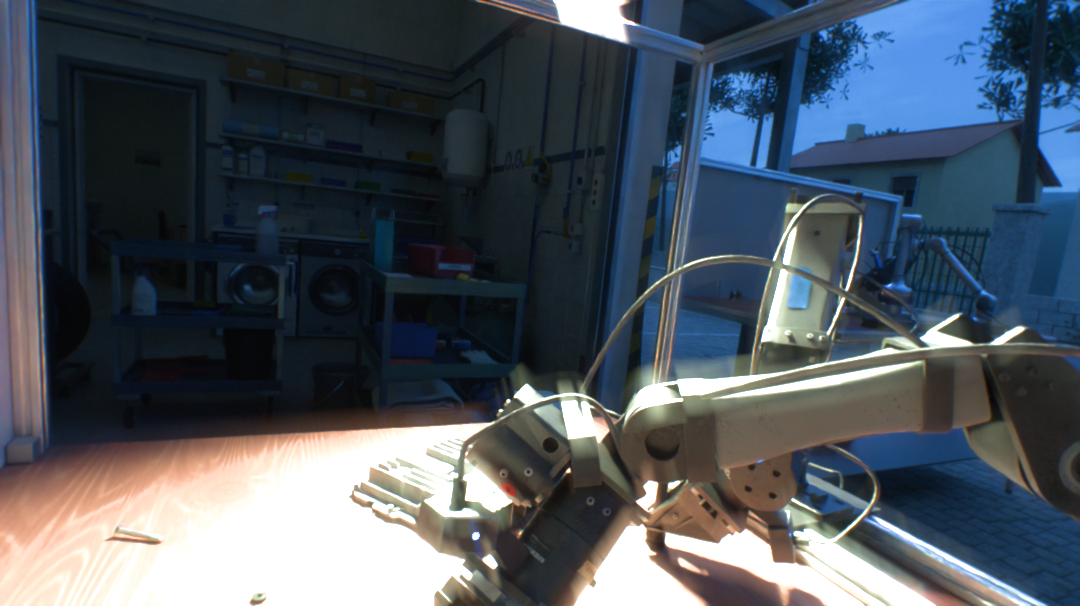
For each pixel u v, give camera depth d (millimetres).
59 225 4499
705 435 376
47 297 2700
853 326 2339
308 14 4967
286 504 699
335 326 4977
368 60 5239
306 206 5237
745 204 3090
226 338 2861
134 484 708
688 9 3684
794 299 616
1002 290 5848
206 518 649
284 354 4276
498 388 2959
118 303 2505
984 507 2767
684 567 652
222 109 4825
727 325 8760
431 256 2536
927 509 2664
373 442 921
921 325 2368
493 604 364
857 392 358
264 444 869
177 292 6549
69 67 4412
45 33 4253
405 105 5150
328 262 4855
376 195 5486
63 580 521
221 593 527
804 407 365
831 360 6559
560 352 3355
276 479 761
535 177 3520
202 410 2966
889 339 393
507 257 4183
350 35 5138
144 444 824
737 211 3076
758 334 518
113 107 7613
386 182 5504
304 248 4749
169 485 715
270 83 4670
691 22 3873
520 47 4063
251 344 2866
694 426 376
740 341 3596
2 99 679
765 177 3097
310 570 576
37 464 731
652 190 2824
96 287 6322
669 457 392
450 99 5507
